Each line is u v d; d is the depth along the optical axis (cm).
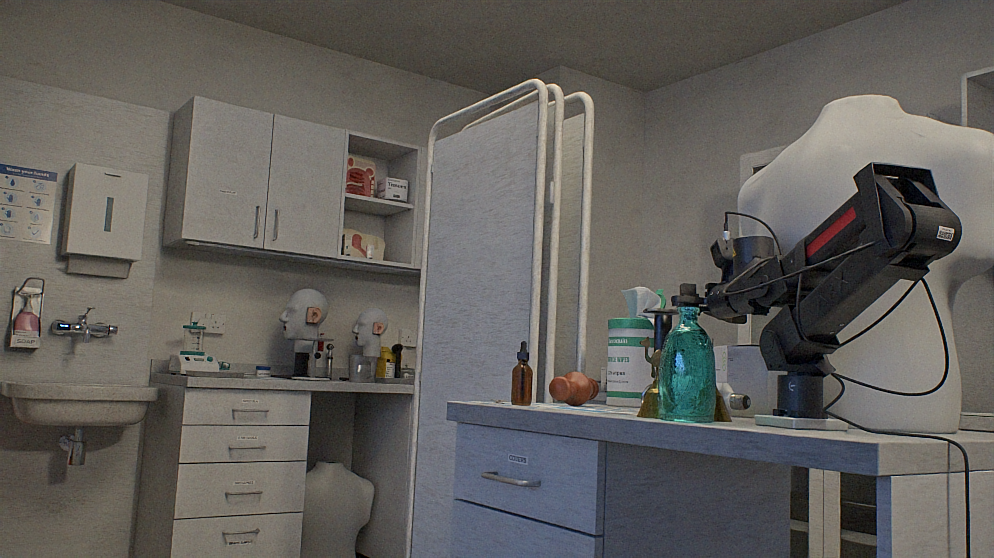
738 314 131.2
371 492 375.3
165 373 356.5
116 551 341.3
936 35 324.0
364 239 405.8
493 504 151.6
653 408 125.8
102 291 344.7
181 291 364.2
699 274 410.1
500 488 150.3
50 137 337.2
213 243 345.1
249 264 382.6
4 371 322.5
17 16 334.3
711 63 409.3
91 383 334.2
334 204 374.6
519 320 194.3
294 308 363.7
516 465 147.2
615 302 431.7
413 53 414.1
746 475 150.6
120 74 355.5
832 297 108.1
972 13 313.5
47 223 334.4
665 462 138.8
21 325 320.4
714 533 144.6
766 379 146.7
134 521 347.1
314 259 381.0
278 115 362.0
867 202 100.8
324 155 373.4
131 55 358.6
